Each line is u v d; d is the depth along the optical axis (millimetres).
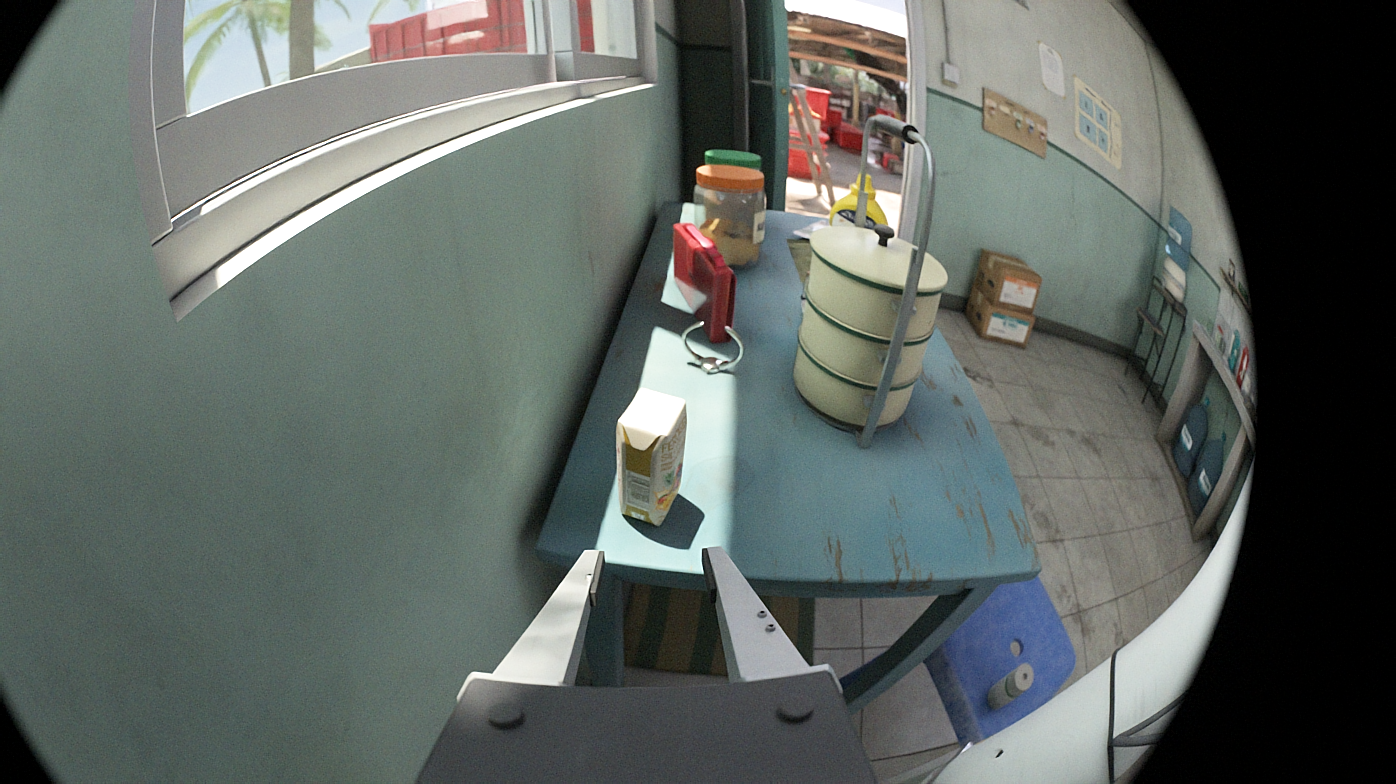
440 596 265
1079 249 1490
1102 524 875
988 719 358
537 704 70
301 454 154
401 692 216
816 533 355
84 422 62
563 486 418
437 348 248
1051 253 1614
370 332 191
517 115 367
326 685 157
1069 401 1418
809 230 850
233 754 92
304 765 129
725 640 118
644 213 916
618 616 496
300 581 151
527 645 113
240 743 98
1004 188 1559
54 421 51
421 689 238
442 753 56
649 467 331
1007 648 438
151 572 82
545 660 106
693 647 958
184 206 136
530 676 99
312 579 158
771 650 101
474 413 299
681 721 64
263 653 125
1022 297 1639
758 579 333
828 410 444
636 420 324
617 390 518
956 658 462
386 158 219
